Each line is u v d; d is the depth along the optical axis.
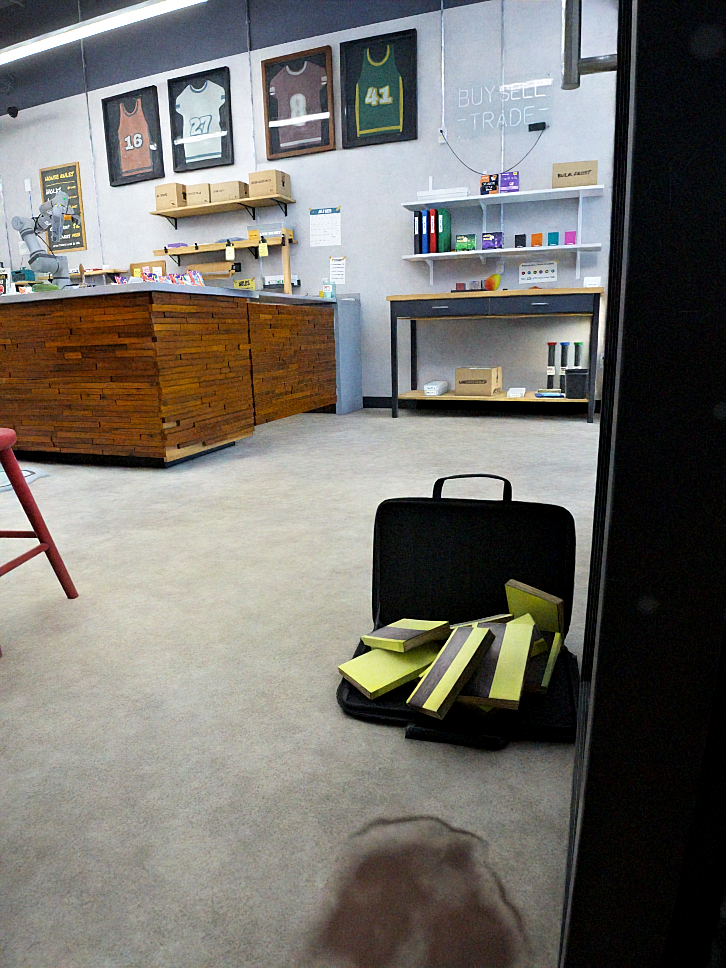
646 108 0.196
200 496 2.513
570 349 4.590
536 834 0.774
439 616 1.305
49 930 0.650
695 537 0.224
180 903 0.687
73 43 5.461
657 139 0.198
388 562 1.325
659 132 0.197
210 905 0.684
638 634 0.241
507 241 4.561
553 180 4.100
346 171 4.863
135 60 5.280
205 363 3.167
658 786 0.253
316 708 1.063
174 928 0.655
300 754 0.944
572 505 2.232
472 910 0.669
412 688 1.096
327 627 1.360
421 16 4.373
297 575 1.659
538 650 1.032
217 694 1.112
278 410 3.955
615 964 0.283
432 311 4.319
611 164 4.182
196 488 2.648
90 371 2.973
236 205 5.090
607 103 4.094
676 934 0.281
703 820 0.262
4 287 3.143
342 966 0.610
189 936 0.646
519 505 1.243
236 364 3.438
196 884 0.713
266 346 3.758
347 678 1.106
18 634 1.354
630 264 0.210
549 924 0.648
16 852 0.758
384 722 1.019
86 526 2.148
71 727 1.019
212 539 1.974
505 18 4.181
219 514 2.250
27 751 0.957
